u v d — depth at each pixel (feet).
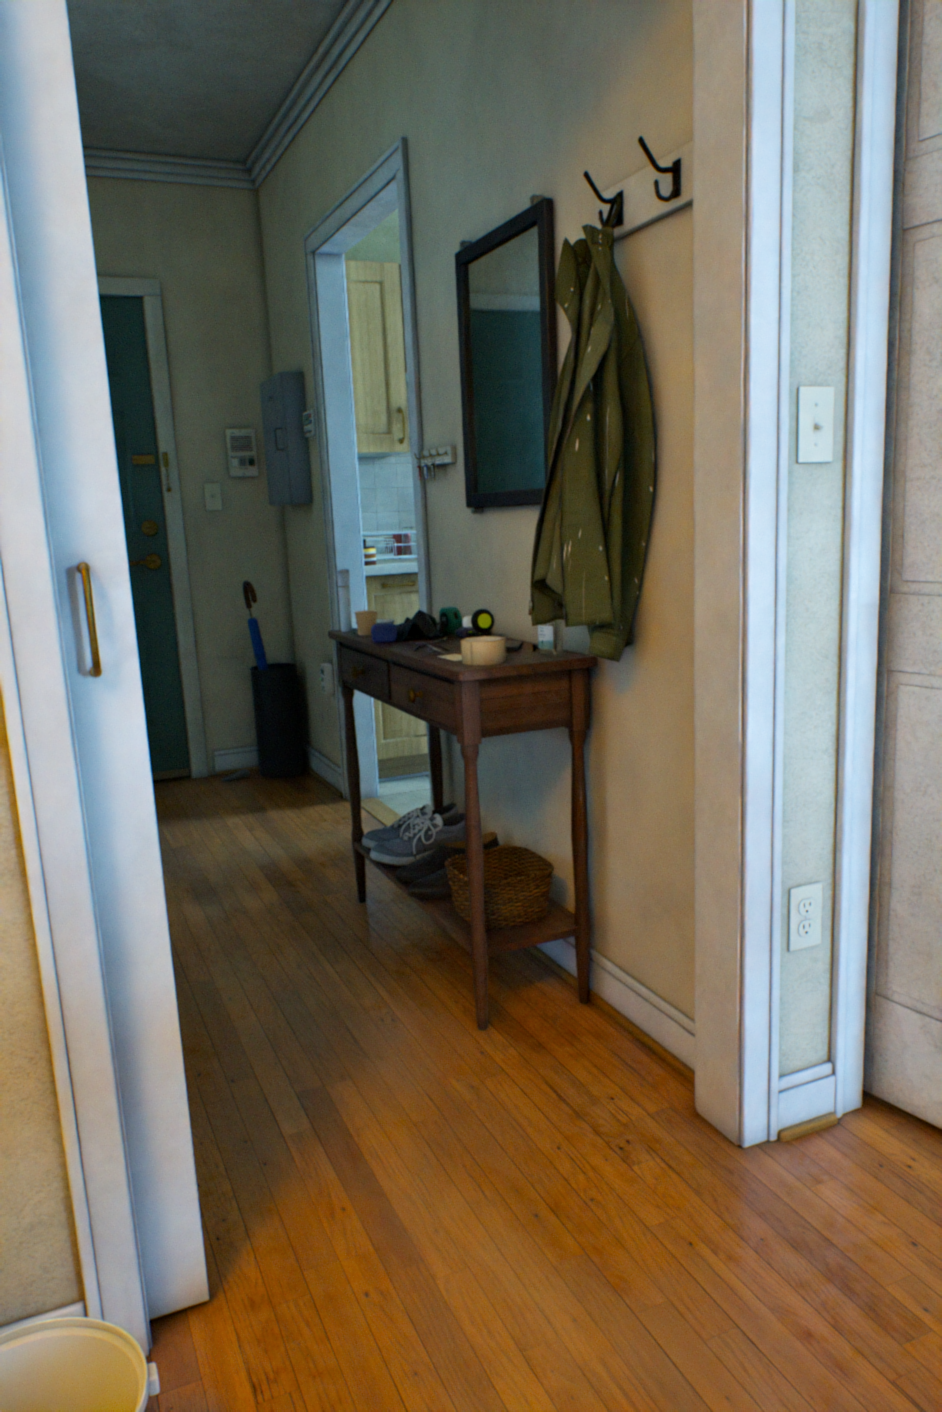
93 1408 3.814
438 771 9.994
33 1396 3.790
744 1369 4.409
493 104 7.646
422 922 9.378
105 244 13.480
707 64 5.044
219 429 14.439
